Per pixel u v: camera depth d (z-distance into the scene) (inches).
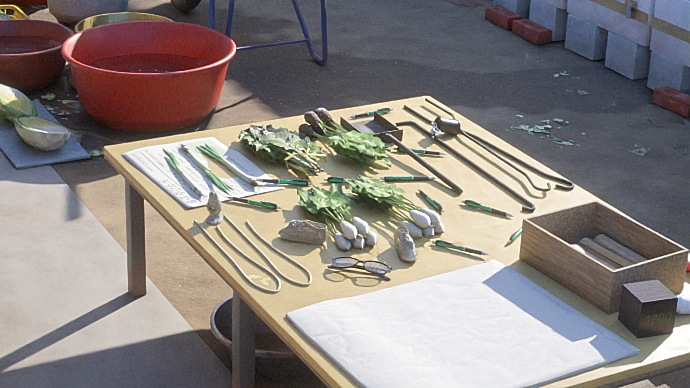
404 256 124.32
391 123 152.12
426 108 160.31
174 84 189.86
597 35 229.57
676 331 114.85
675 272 119.81
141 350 141.52
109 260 159.38
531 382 106.29
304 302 117.17
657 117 208.42
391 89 215.48
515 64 228.45
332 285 120.11
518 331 113.38
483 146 148.62
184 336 144.39
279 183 138.95
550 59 231.91
